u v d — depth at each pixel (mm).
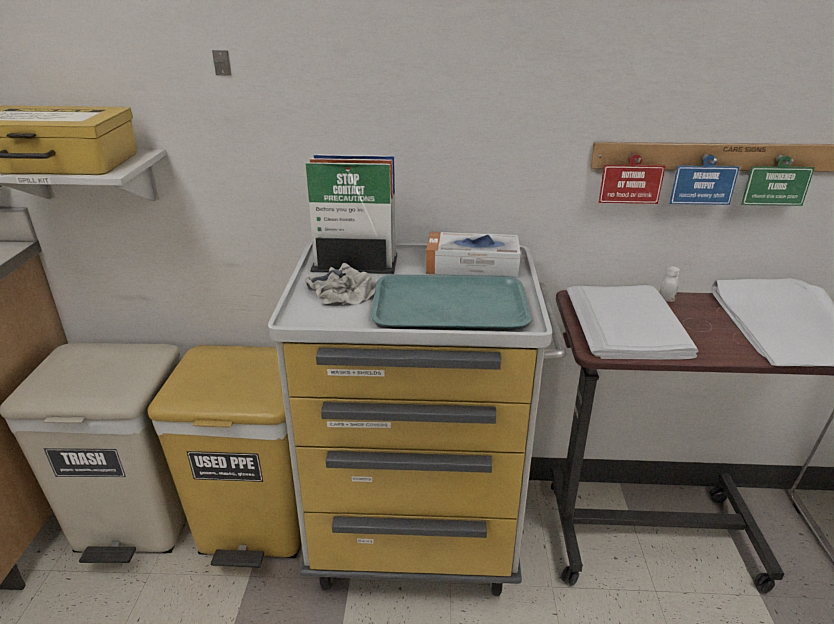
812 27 1506
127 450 1723
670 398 2061
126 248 1863
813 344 1531
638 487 2221
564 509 1945
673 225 1764
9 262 1738
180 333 2006
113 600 1824
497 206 1755
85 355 1860
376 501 1600
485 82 1593
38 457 1740
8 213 1801
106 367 1806
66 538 2017
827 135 1628
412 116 1641
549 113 1625
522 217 1768
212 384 1736
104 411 1650
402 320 1402
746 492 2205
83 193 1782
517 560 1714
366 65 1583
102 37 1575
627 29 1521
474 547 1672
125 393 1698
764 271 1823
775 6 1486
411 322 1363
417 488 1572
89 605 1810
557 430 2146
